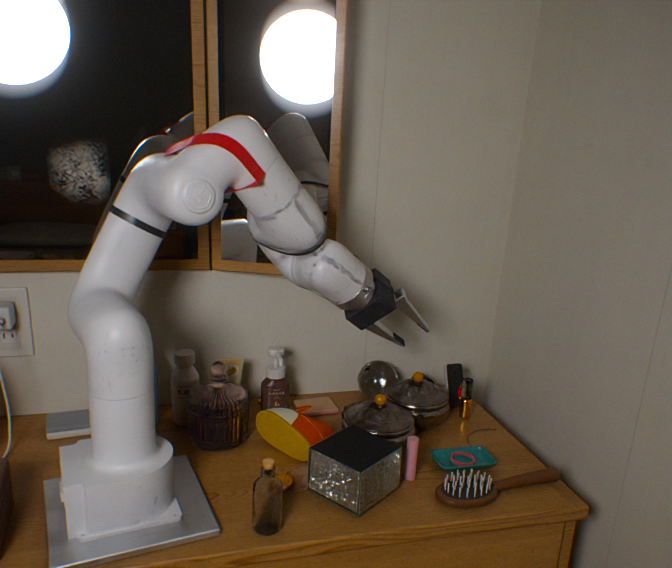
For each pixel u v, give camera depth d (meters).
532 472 1.007
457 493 0.946
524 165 1.224
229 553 0.826
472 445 1.121
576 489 1.113
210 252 1.144
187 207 0.776
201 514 0.879
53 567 0.772
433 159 1.198
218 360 1.142
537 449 1.220
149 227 0.881
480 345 1.360
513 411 1.295
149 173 0.816
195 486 0.942
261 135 0.808
